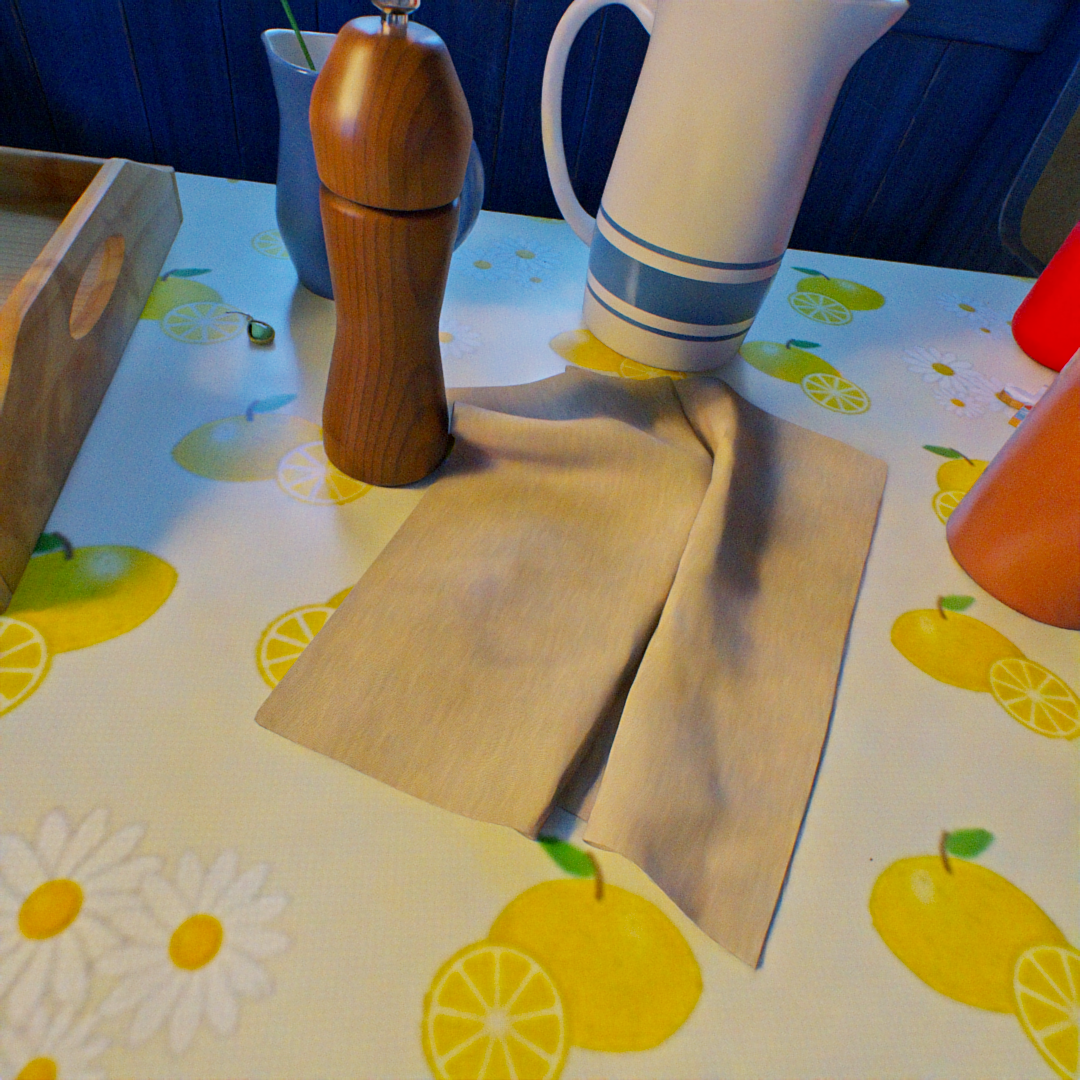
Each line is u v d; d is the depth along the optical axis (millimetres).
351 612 253
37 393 254
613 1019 182
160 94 821
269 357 353
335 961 182
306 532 279
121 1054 164
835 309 486
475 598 258
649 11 329
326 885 194
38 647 229
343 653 240
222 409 321
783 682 261
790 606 288
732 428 320
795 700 256
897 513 343
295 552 271
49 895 183
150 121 840
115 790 202
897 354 455
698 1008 187
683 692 241
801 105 308
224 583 257
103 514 270
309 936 185
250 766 213
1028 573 293
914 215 981
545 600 268
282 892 191
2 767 202
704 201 331
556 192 401
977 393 435
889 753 249
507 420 295
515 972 186
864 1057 185
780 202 337
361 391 272
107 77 807
